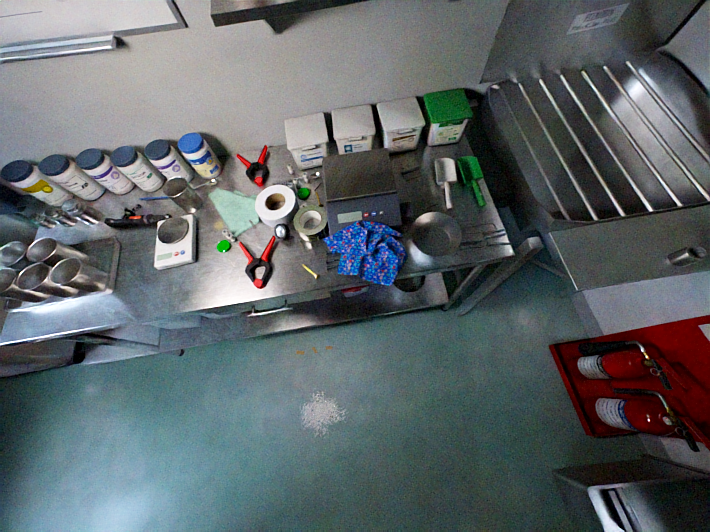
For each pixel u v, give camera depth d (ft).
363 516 4.620
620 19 3.152
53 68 2.860
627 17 3.148
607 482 3.863
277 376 5.531
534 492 4.596
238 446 5.119
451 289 5.950
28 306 3.197
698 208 2.716
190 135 3.520
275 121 3.701
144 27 2.626
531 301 5.740
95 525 4.855
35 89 3.006
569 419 4.935
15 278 3.049
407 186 3.618
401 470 4.817
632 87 3.745
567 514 4.478
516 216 4.557
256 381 5.522
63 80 2.959
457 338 5.570
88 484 5.081
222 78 3.125
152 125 3.495
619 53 3.496
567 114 3.930
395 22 2.901
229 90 3.251
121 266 3.466
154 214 3.732
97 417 5.480
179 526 4.752
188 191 3.443
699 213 2.696
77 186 3.657
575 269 2.572
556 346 5.377
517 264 3.328
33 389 5.772
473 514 4.539
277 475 4.911
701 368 3.728
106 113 3.296
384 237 3.217
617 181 3.766
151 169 3.706
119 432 5.351
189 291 3.276
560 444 4.810
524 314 5.653
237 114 3.529
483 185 3.547
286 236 3.346
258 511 4.742
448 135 3.676
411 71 3.379
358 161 3.405
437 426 5.026
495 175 5.478
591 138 4.022
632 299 4.469
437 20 2.947
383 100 3.668
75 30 2.596
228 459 5.054
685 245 2.590
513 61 3.339
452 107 3.485
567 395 5.072
